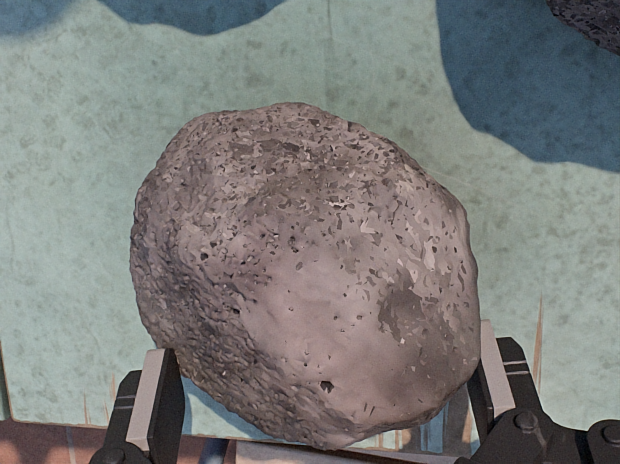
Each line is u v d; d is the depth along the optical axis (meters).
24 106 0.292
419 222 0.218
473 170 0.271
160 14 0.274
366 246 0.214
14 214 0.306
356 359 0.218
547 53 0.256
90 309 0.312
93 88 0.285
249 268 0.213
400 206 0.216
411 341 0.218
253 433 0.316
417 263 0.218
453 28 0.258
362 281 0.213
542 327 0.283
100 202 0.298
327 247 0.211
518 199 0.271
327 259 0.211
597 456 0.196
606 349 0.281
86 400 0.325
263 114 0.230
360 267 0.213
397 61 0.264
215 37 0.273
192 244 0.219
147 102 0.284
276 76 0.273
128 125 0.287
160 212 0.228
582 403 0.288
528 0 0.252
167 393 0.237
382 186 0.214
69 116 0.290
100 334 0.315
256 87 0.275
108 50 0.280
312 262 0.212
